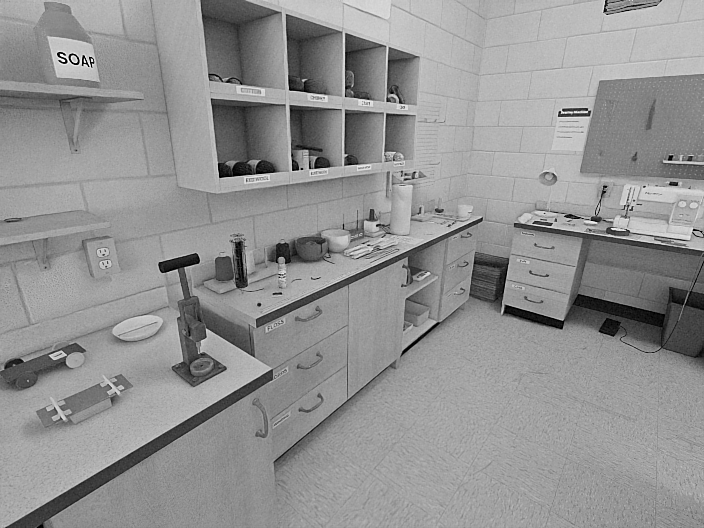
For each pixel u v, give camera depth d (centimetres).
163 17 108.8
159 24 111.1
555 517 134.0
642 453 161.3
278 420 140.0
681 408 188.1
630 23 237.8
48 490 65.0
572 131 272.2
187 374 94.7
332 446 163.3
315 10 159.8
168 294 136.3
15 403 85.5
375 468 152.8
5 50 90.0
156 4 109.4
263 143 140.6
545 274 253.8
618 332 259.8
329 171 152.5
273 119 133.8
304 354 143.7
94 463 70.3
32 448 73.5
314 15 159.9
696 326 225.1
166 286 135.4
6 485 65.8
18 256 100.5
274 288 139.6
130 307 122.9
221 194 144.1
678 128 233.7
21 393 88.7
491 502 139.2
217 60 130.4
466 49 276.0
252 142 144.6
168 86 116.7
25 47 92.6
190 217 136.4
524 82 283.9
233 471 99.4
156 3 109.3
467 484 146.2
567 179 282.1
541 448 163.3
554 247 245.6
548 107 278.1
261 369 98.6
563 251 243.0
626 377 211.7
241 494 103.9
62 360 97.3
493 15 285.8
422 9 221.1
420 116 240.1
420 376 210.7
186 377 93.5
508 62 287.4
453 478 148.7
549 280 253.1
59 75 87.2
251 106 139.6
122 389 85.4
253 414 100.5
